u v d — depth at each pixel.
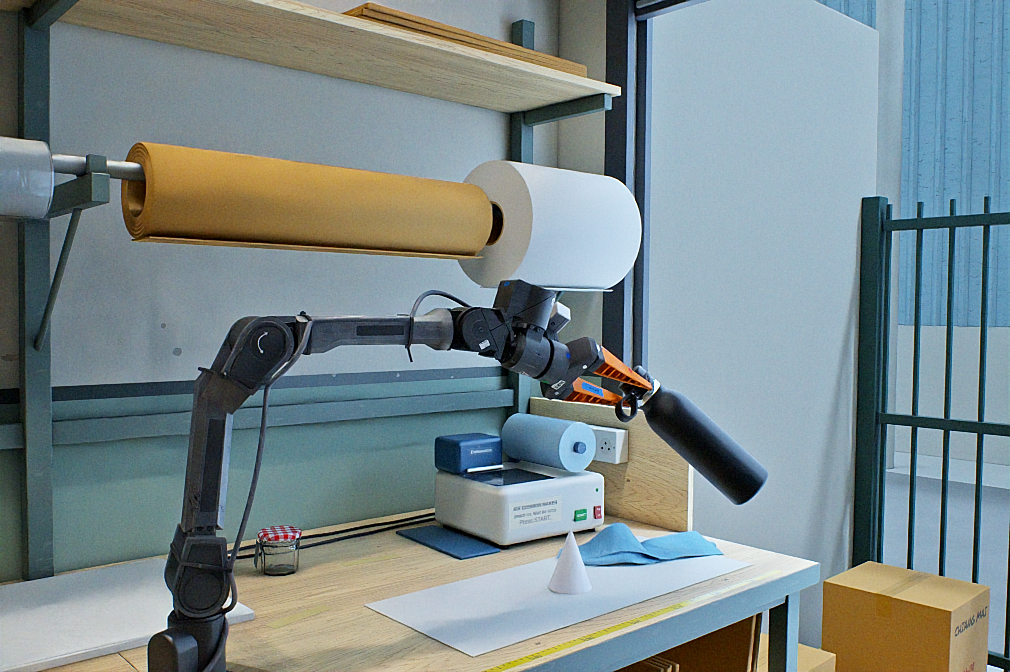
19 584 1.367
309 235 1.356
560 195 1.623
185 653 0.968
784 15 2.914
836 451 3.245
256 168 1.284
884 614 2.696
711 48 2.651
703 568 1.539
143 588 1.359
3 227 1.409
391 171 1.903
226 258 1.662
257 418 1.679
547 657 1.141
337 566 1.535
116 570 1.450
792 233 2.990
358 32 1.497
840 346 3.238
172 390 1.601
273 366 1.004
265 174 1.288
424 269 1.970
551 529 1.705
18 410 1.433
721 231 2.716
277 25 1.462
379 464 1.907
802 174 3.020
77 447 1.496
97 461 1.518
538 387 2.216
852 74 3.232
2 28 1.397
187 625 0.982
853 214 3.270
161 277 1.582
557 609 1.321
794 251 3.002
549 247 1.609
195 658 0.982
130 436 1.522
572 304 2.205
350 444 1.857
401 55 1.632
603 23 2.111
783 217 2.949
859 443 3.331
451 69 1.725
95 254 1.505
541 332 1.191
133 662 1.106
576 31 2.178
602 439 1.900
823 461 3.184
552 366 1.199
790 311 2.998
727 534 2.794
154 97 1.562
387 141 1.893
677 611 1.321
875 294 3.275
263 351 0.998
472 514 1.706
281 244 1.325
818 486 3.167
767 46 2.852
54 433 1.440
